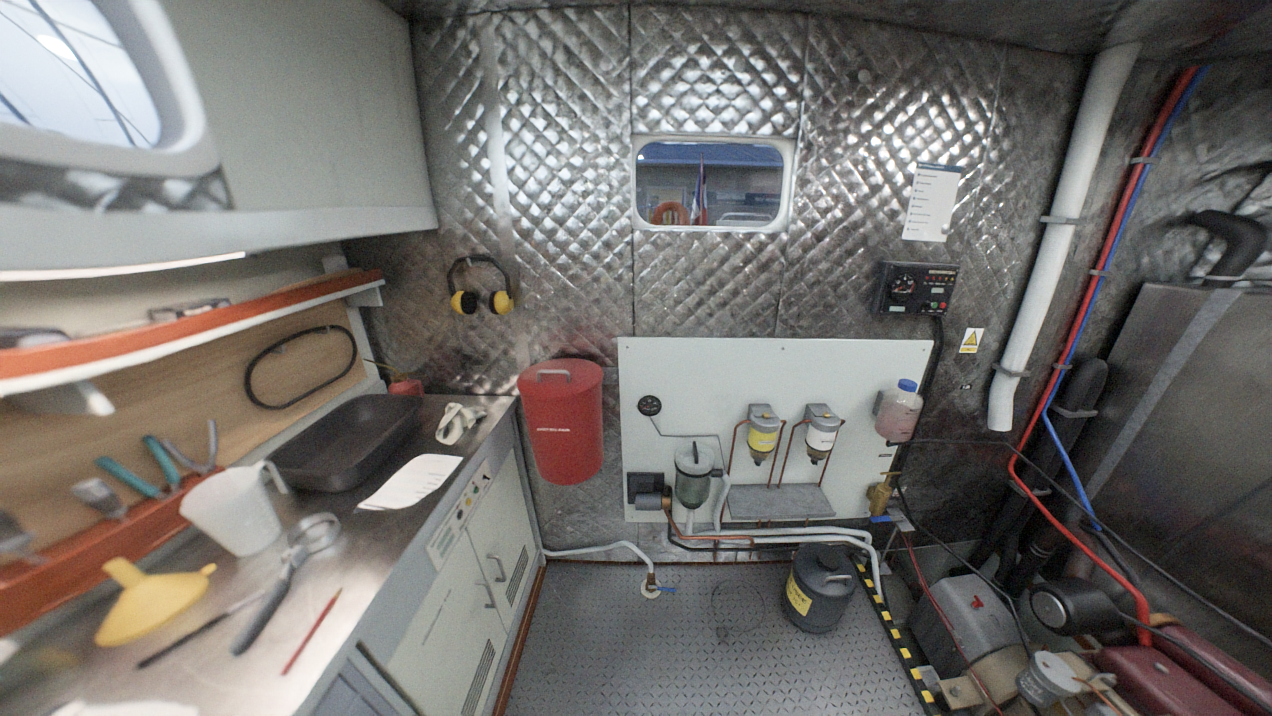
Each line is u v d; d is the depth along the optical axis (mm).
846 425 1152
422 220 858
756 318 1021
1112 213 866
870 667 1036
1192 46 666
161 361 518
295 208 517
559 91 802
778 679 1031
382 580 525
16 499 391
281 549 552
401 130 759
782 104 806
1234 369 749
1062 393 1117
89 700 348
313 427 807
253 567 510
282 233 495
